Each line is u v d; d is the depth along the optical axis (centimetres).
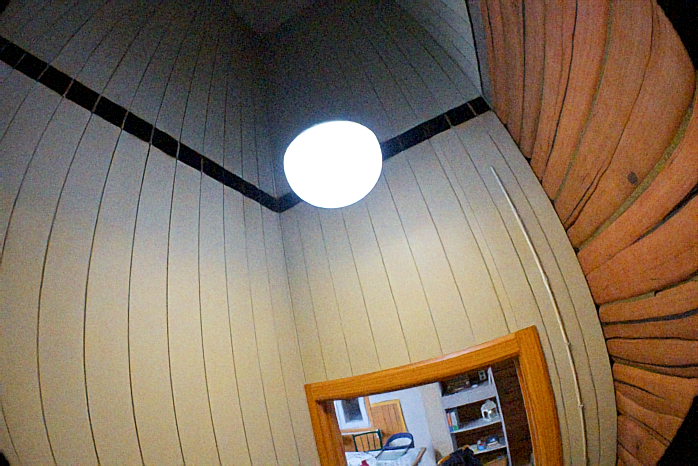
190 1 126.3
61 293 41.6
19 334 29.3
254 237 110.3
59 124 49.0
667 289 26.4
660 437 15.0
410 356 86.1
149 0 92.1
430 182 100.3
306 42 172.7
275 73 178.2
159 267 67.7
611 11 17.4
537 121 65.2
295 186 63.8
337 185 60.1
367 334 95.6
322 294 109.3
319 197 63.4
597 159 41.4
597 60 27.8
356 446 329.7
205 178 96.8
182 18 114.2
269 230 121.5
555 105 49.7
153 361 55.5
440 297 87.1
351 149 56.8
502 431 263.4
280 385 89.2
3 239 31.2
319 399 95.4
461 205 92.2
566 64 36.9
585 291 64.1
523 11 39.8
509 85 69.1
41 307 36.2
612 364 55.5
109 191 60.4
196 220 86.1
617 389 47.3
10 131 34.4
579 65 33.0
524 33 45.1
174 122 90.8
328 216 118.9
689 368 13.5
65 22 48.8
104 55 65.8
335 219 116.6
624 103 25.9
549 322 67.7
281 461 72.7
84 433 32.6
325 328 104.3
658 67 13.7
